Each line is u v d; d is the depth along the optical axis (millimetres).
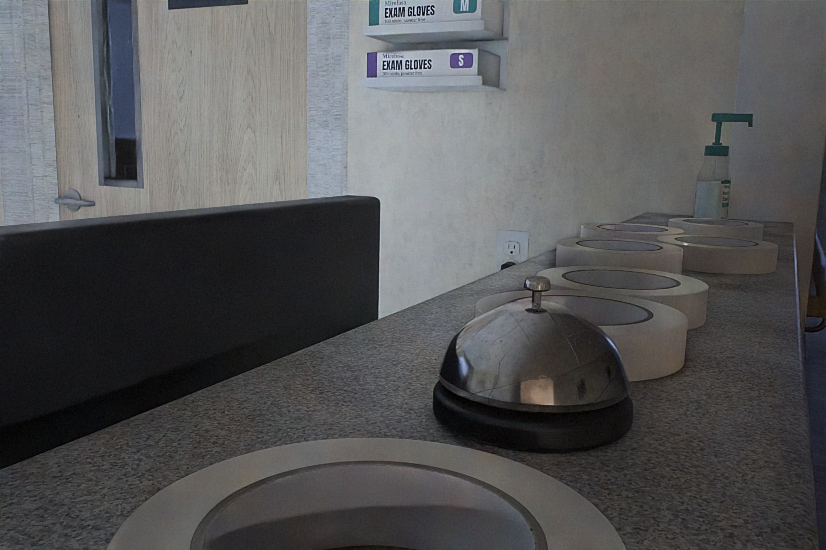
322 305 600
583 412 295
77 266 386
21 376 363
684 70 1391
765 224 1276
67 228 383
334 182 1727
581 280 575
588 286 508
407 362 408
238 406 334
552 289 516
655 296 484
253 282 518
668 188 1433
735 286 670
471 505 207
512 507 193
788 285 682
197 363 475
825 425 3393
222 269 487
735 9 1341
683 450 297
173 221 446
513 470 215
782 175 1324
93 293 397
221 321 492
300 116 1859
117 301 412
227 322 497
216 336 489
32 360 368
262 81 1893
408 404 342
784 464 287
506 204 1579
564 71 1487
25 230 365
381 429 311
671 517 243
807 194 1311
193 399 341
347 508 217
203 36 1954
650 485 265
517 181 1561
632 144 1451
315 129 1742
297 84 1850
